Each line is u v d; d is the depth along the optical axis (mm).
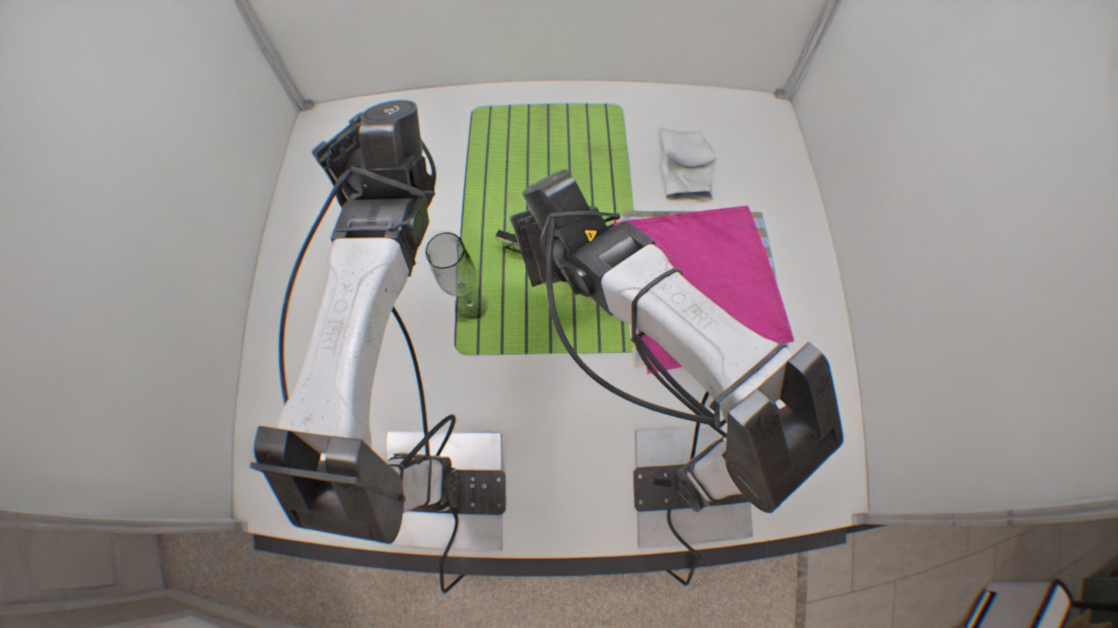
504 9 815
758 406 341
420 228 469
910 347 657
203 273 705
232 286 799
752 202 922
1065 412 329
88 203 417
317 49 851
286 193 932
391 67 937
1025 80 338
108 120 426
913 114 587
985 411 475
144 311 552
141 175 521
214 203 724
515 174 932
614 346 832
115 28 384
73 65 328
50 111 312
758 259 881
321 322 380
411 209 464
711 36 871
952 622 1277
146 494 519
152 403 562
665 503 737
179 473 608
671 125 976
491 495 741
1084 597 1170
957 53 449
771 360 364
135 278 530
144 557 1255
